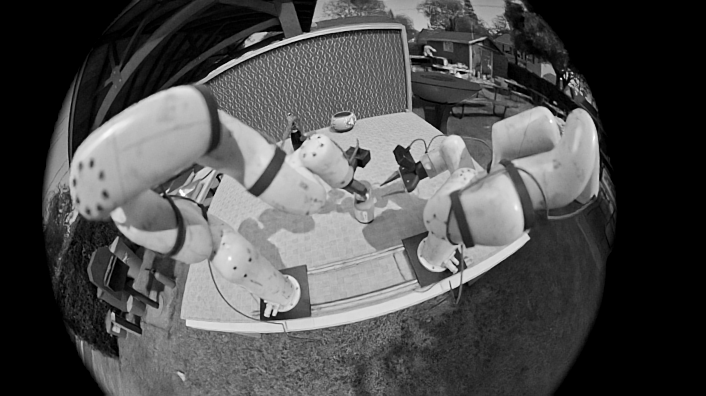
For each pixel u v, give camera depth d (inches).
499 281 33.82
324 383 30.79
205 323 20.47
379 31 31.27
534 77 100.06
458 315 33.75
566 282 16.66
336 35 32.17
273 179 9.99
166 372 28.94
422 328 34.51
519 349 17.58
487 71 228.08
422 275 18.59
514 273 33.12
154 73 65.99
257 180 9.67
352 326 40.25
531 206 4.75
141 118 2.94
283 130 51.67
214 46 73.83
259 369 35.03
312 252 25.48
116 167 2.72
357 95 46.42
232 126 8.01
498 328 25.68
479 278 33.71
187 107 4.17
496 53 156.94
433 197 11.17
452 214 9.24
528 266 30.86
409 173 20.16
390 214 26.64
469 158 13.53
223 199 40.67
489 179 7.57
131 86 46.55
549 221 34.08
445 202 9.69
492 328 26.39
